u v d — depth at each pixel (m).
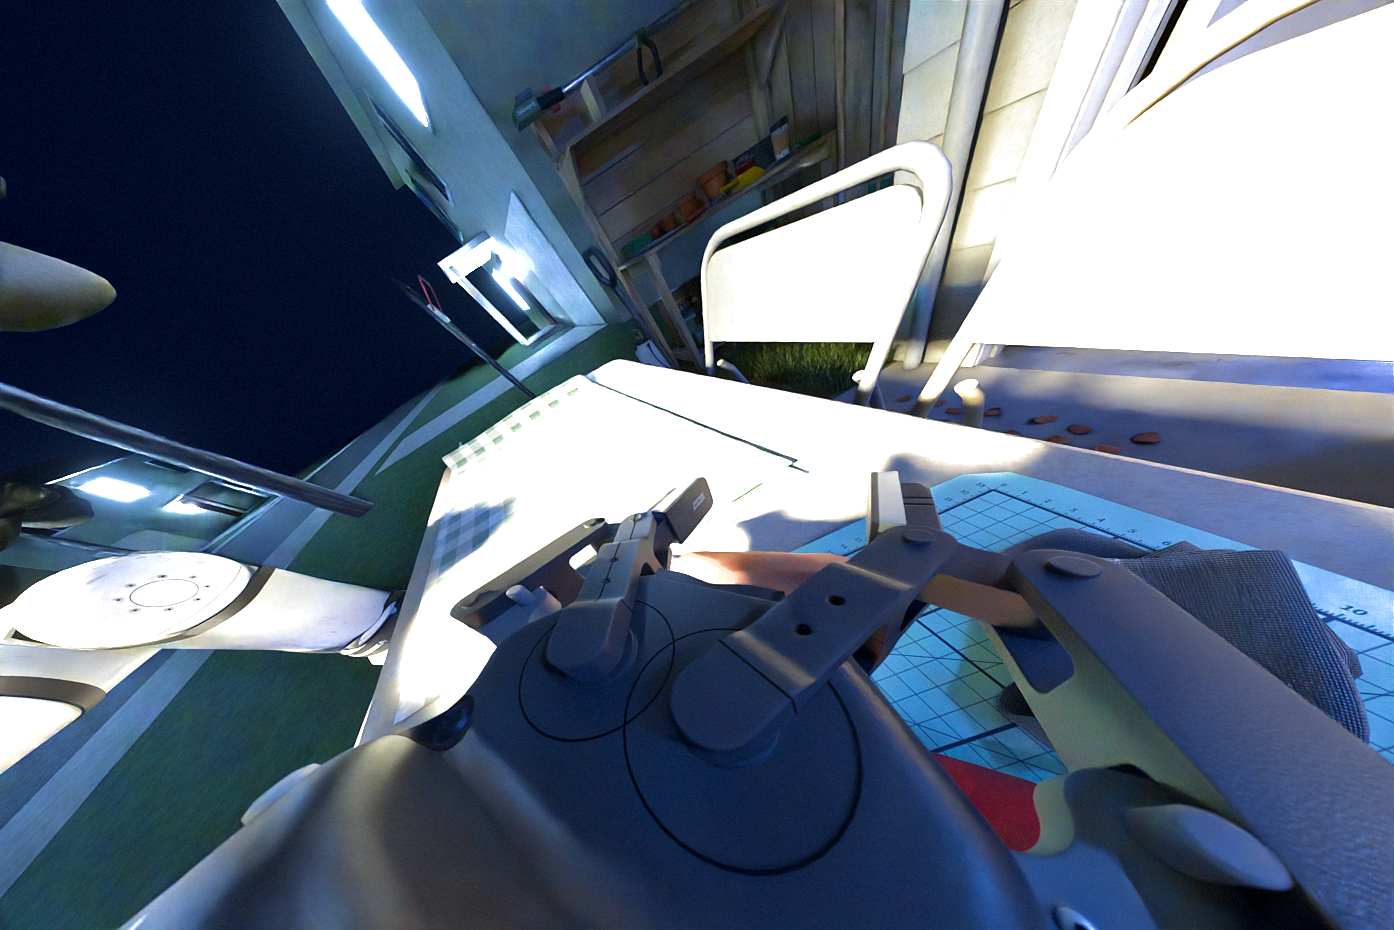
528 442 0.594
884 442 0.222
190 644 0.280
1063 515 0.144
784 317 0.499
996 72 0.617
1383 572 0.099
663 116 1.444
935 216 0.298
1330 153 0.162
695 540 0.237
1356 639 0.092
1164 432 0.698
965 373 1.071
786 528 0.210
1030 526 0.147
